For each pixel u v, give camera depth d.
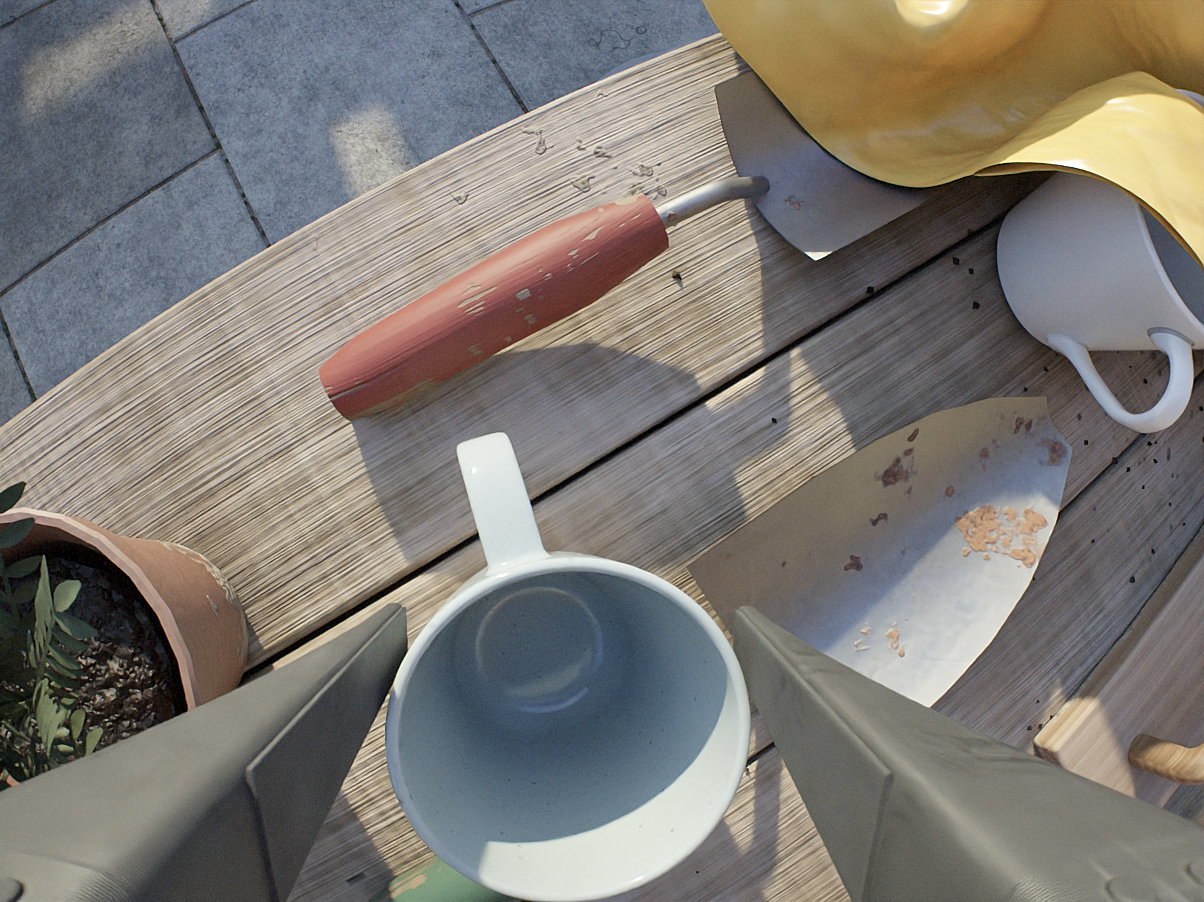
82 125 1.003
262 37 1.066
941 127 0.247
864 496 0.238
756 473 0.251
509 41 1.141
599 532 0.241
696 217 0.252
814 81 0.223
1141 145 0.179
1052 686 0.272
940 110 0.245
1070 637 0.274
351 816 0.221
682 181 0.252
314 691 0.106
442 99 1.116
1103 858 0.054
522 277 0.205
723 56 0.258
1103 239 0.203
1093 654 0.277
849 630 0.245
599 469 0.243
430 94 1.113
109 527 0.212
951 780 0.075
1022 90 0.240
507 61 1.138
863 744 0.090
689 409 0.260
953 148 0.245
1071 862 0.054
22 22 0.984
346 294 0.230
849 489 0.234
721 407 0.250
